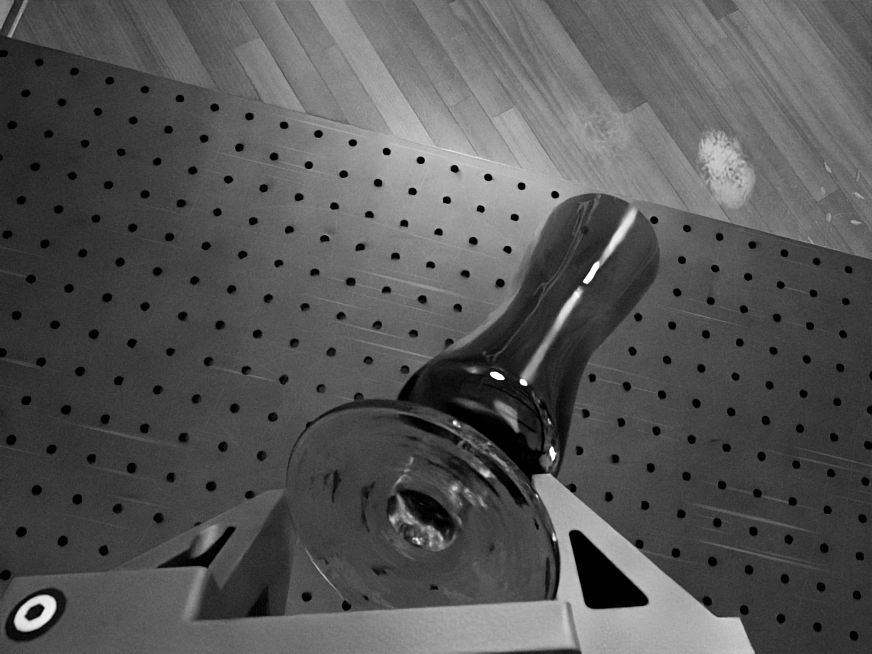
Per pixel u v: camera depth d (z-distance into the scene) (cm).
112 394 39.6
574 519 13.1
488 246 43.9
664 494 41.4
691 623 11.0
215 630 8.8
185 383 40.1
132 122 43.9
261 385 40.5
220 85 143.1
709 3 159.9
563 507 13.4
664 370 43.2
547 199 45.0
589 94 151.3
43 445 38.6
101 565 37.5
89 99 43.5
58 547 37.5
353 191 43.8
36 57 43.7
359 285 42.5
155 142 43.2
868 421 43.7
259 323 41.3
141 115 43.6
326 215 43.3
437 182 44.5
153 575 9.6
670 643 10.8
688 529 41.1
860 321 45.3
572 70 152.2
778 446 42.8
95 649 8.7
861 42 161.6
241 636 8.7
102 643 8.8
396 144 44.8
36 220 41.4
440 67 149.1
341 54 147.5
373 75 147.1
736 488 41.9
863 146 155.2
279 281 42.0
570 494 13.7
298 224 43.0
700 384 43.2
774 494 42.1
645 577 11.9
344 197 43.7
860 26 162.7
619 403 42.4
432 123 145.9
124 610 9.1
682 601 11.4
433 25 151.3
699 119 152.6
